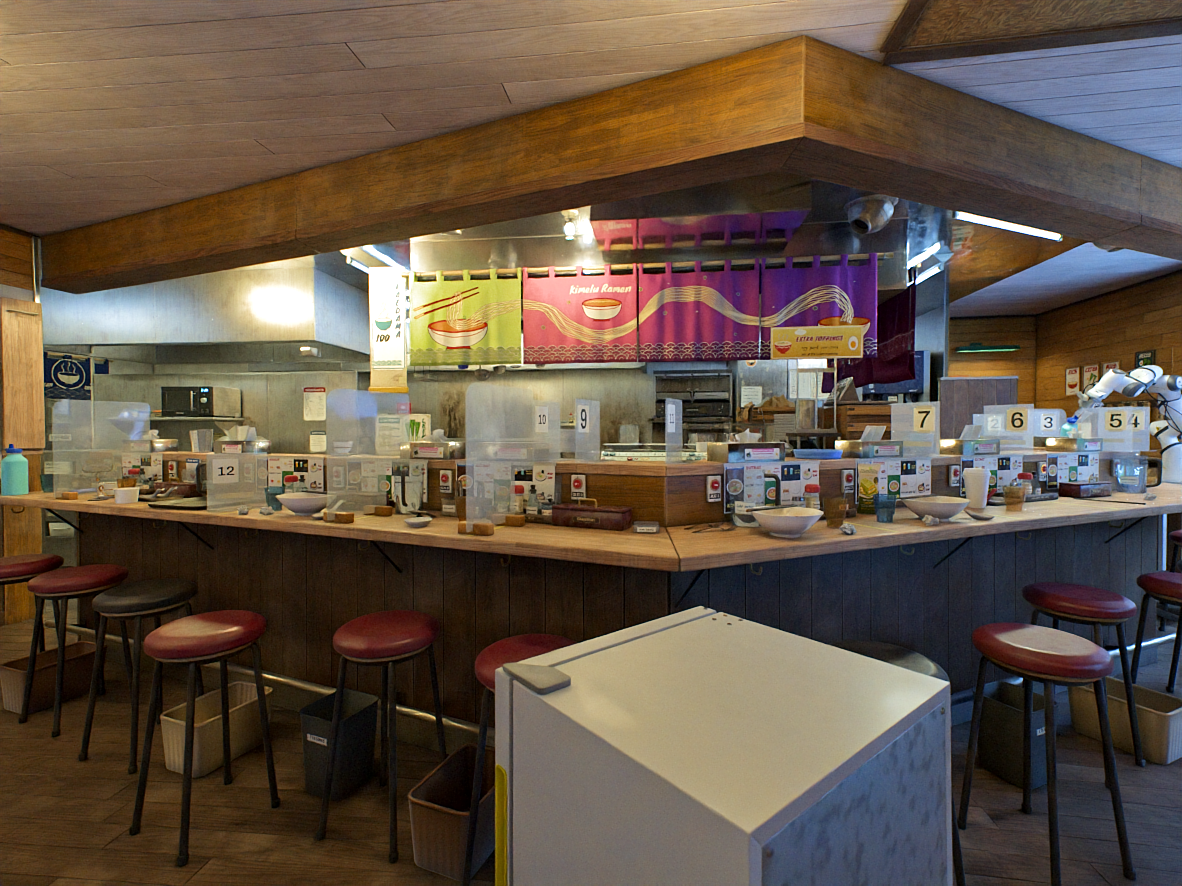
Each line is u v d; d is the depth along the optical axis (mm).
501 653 1536
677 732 679
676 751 639
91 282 3723
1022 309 6192
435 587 2160
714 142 1986
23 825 1810
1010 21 1836
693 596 1815
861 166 2082
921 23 1835
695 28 1840
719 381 6358
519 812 809
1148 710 2121
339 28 1844
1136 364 5140
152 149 2644
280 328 4480
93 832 1769
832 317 3380
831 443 3652
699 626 1041
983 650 1666
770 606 1949
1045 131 2420
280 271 4470
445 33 1861
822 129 1899
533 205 2418
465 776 1850
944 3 1753
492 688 1432
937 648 2314
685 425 4237
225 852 1671
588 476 1951
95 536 3110
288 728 2343
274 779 1858
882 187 2263
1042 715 1951
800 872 567
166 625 1780
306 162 2749
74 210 3385
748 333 3466
